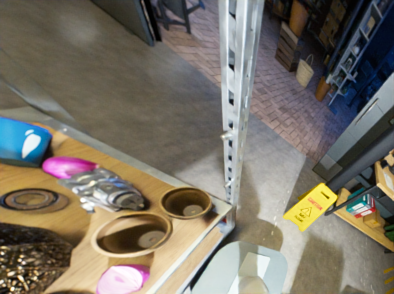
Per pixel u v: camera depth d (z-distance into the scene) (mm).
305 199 1134
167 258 366
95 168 331
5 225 210
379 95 1110
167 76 1222
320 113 3154
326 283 1317
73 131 360
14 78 287
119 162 388
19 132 282
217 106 1421
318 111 3131
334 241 1632
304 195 1383
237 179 405
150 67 1162
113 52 1036
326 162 1783
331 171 1886
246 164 1336
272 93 2218
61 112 361
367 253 1939
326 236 1586
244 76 180
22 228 218
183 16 1643
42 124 335
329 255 1491
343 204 1423
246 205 1162
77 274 281
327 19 6912
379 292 1738
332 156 1688
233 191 433
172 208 377
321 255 1424
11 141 274
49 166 288
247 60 168
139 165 411
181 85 1269
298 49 2833
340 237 1729
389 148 1011
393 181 1309
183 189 386
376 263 1970
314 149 2276
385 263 2118
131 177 390
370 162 1144
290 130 2078
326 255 1465
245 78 184
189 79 1351
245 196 1190
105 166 369
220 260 684
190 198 422
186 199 416
